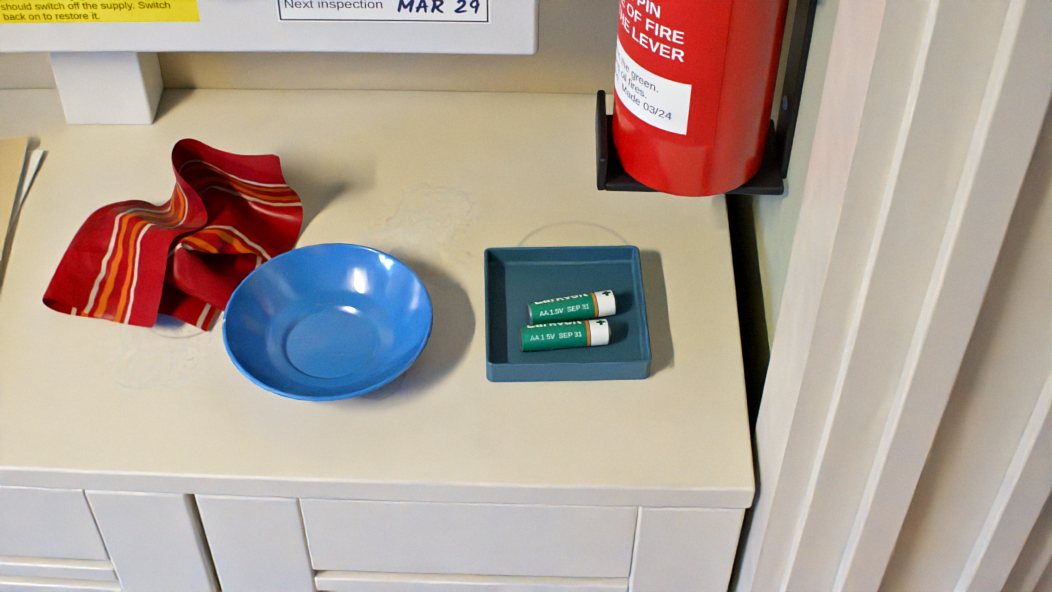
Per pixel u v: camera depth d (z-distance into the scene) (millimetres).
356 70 968
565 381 810
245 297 820
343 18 820
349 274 841
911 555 751
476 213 899
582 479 765
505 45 832
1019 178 538
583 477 766
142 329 834
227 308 808
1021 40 490
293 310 832
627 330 830
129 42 835
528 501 773
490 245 880
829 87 607
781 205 822
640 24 718
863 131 549
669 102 739
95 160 932
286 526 801
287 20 821
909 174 554
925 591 778
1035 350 628
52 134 949
